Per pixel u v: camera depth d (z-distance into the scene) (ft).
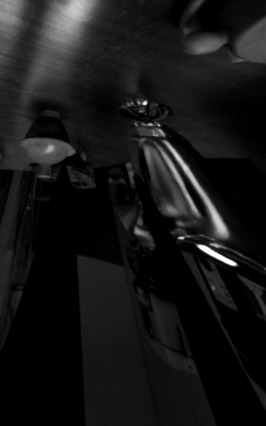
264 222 0.464
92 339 6.735
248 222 0.440
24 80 0.663
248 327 3.916
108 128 0.999
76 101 0.777
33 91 0.734
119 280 7.665
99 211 8.523
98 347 6.725
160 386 6.631
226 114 0.682
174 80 0.566
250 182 5.065
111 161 1.601
